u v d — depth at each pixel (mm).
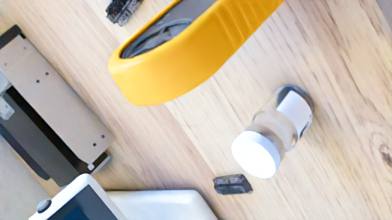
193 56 149
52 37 395
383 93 199
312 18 201
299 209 323
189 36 147
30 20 398
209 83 298
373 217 266
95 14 328
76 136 440
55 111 433
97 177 563
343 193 274
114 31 328
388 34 173
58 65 426
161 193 444
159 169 438
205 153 363
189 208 408
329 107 235
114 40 337
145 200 466
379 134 219
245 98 283
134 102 169
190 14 166
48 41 405
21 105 455
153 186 473
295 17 209
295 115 235
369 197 257
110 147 478
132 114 399
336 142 249
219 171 367
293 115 234
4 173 739
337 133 244
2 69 418
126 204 507
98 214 390
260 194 347
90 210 388
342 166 259
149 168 451
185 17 167
